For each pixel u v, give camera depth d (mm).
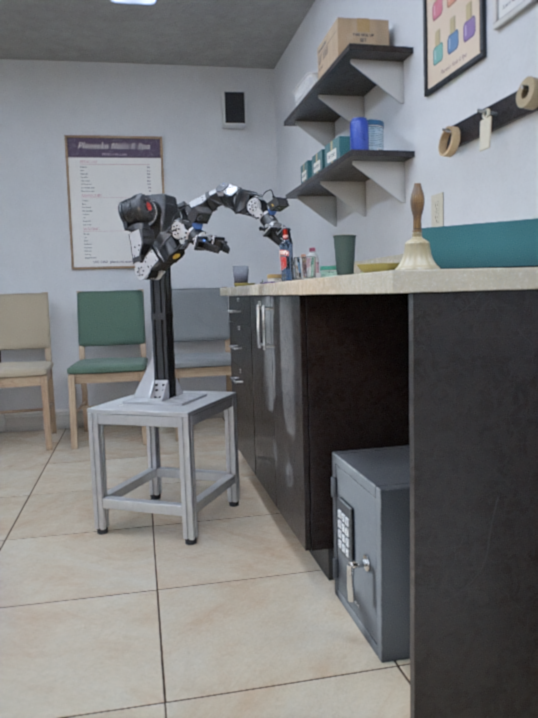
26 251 4067
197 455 3400
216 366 3773
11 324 3913
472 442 1094
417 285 1035
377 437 1865
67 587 1879
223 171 4279
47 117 4017
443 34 1959
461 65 1864
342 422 1838
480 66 1774
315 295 1786
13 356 4110
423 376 1063
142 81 4116
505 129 1672
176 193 4228
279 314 2040
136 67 4100
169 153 4195
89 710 1307
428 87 2078
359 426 1850
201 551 2121
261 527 2325
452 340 1068
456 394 1079
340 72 2361
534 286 1080
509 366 1095
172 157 4201
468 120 1821
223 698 1338
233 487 2548
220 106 4235
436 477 1086
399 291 1030
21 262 4067
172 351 2392
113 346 4236
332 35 2338
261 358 2382
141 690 1372
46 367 3650
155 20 3459
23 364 3794
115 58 3996
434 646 1117
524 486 1124
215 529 2318
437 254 1236
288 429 1994
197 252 4294
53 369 4170
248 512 2489
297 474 1905
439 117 2028
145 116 4141
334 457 1732
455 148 1837
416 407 1066
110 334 4014
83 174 4089
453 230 1210
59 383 4186
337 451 1753
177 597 1800
